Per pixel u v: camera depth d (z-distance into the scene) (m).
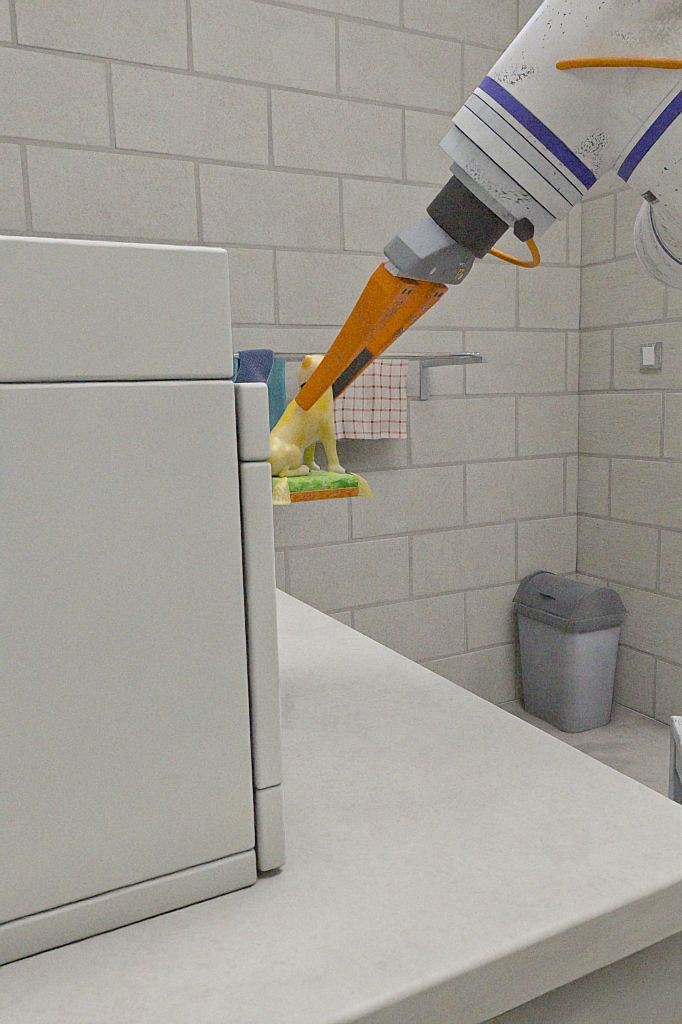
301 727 0.610
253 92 2.273
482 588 2.848
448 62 2.547
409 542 2.685
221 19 2.210
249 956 0.363
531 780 0.519
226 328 0.374
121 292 0.351
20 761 0.354
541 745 0.569
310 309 2.425
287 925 0.384
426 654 2.767
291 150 2.342
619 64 0.459
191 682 0.386
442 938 0.372
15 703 0.350
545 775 0.525
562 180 0.505
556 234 2.818
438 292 0.615
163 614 0.376
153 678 0.377
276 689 0.410
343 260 2.457
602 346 2.830
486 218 0.536
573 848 0.441
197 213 2.240
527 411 2.849
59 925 0.370
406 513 2.665
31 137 2.027
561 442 2.936
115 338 0.352
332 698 0.667
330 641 0.819
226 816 0.403
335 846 0.449
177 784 0.389
